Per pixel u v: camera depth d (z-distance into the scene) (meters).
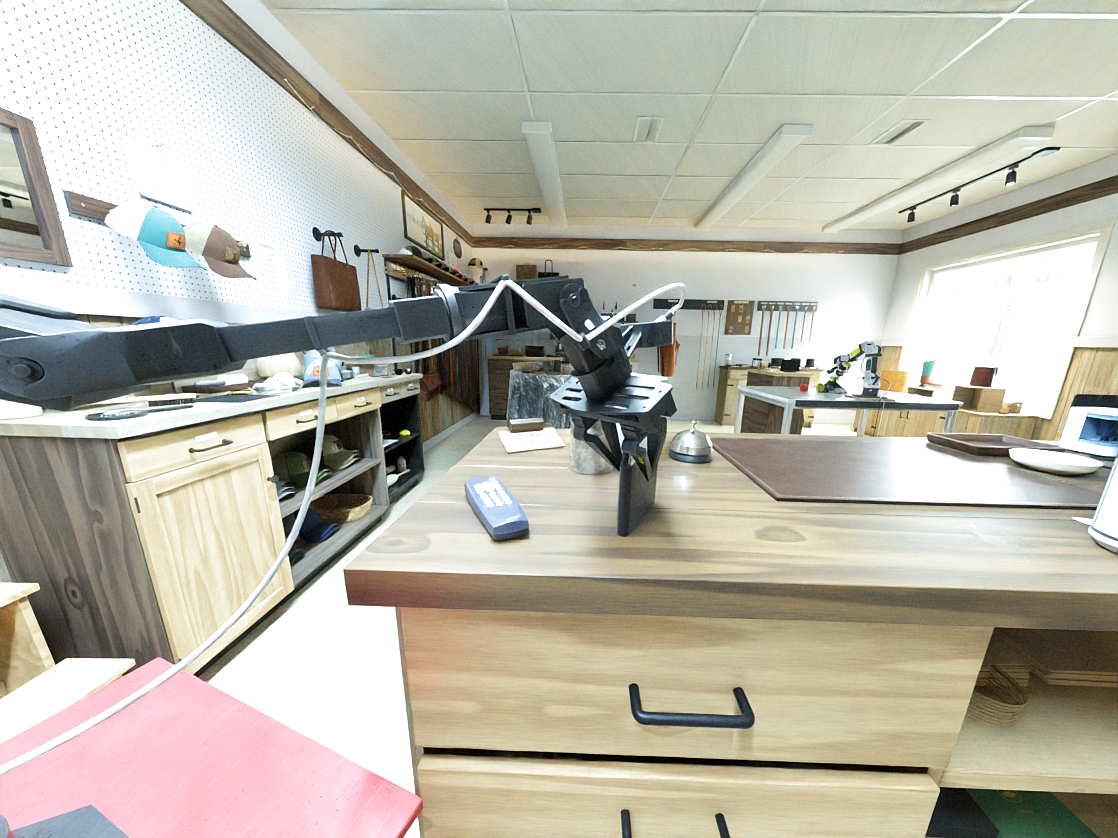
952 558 0.392
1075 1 1.794
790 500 0.529
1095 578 0.362
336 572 1.889
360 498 2.357
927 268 4.864
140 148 1.390
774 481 0.592
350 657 1.387
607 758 0.646
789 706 0.404
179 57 1.525
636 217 4.986
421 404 3.316
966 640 0.380
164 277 1.491
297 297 2.177
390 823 0.328
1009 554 0.402
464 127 2.960
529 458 0.700
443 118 2.846
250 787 0.352
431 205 3.931
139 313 1.395
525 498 0.520
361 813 0.334
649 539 0.418
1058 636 0.626
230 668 1.330
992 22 1.917
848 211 4.590
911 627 0.378
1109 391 3.146
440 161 3.530
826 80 2.357
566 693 0.407
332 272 2.260
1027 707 0.528
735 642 0.387
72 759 0.372
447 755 0.451
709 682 0.399
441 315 0.276
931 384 4.421
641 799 0.440
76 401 0.185
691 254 5.371
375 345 2.998
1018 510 0.515
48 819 0.318
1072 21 1.902
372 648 1.429
